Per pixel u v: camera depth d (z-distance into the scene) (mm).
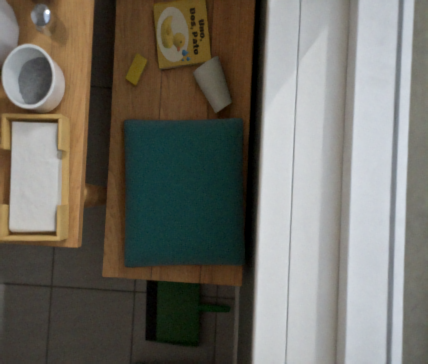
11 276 1542
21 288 1541
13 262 1543
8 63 748
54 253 1545
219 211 1001
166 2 1089
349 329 530
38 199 769
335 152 572
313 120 573
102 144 1557
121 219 1089
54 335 1535
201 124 1025
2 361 1532
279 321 565
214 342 1536
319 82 575
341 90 575
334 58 576
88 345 1534
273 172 571
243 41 1104
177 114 1098
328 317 565
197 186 1002
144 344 1535
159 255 1007
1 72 808
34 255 1544
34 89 787
